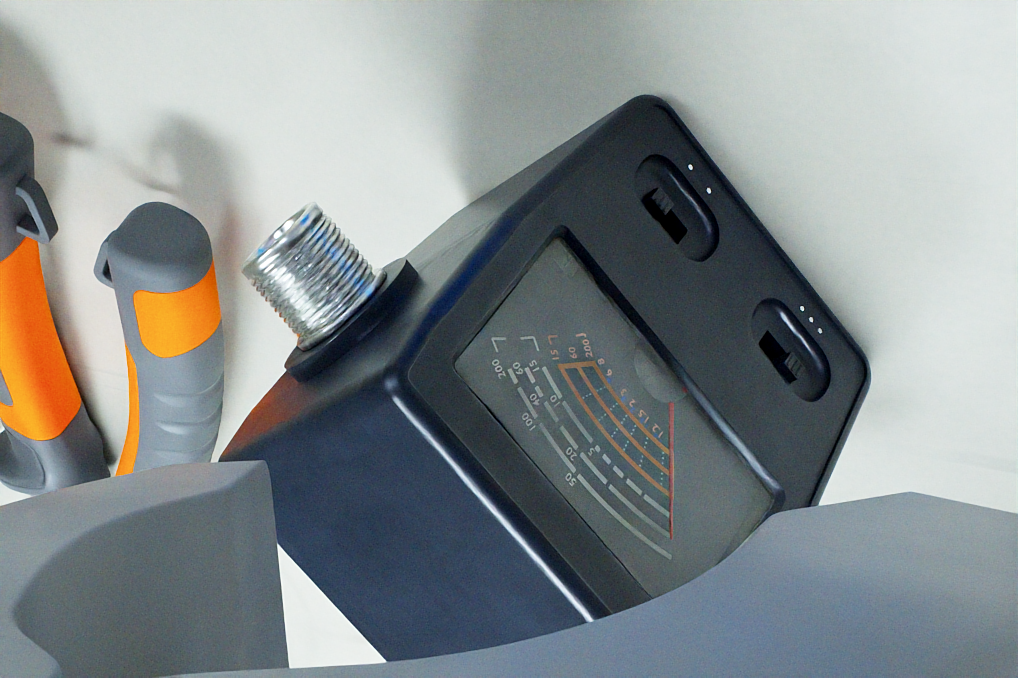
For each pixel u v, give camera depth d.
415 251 0.302
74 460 0.430
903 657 0.119
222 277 0.374
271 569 0.202
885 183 0.271
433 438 0.242
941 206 0.269
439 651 0.278
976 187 0.264
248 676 0.124
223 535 0.177
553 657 0.122
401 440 0.246
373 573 0.273
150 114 0.351
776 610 0.128
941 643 0.122
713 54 0.272
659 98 0.280
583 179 0.267
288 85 0.325
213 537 0.175
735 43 0.269
